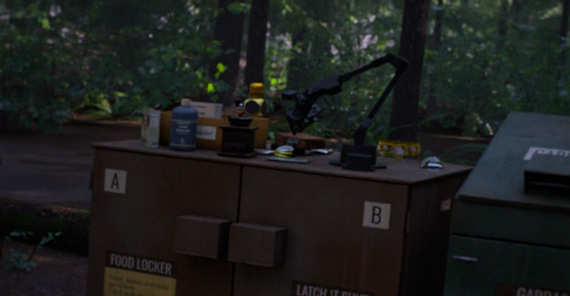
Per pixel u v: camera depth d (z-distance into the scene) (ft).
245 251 13.594
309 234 13.616
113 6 74.125
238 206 13.976
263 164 13.770
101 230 14.712
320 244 13.570
